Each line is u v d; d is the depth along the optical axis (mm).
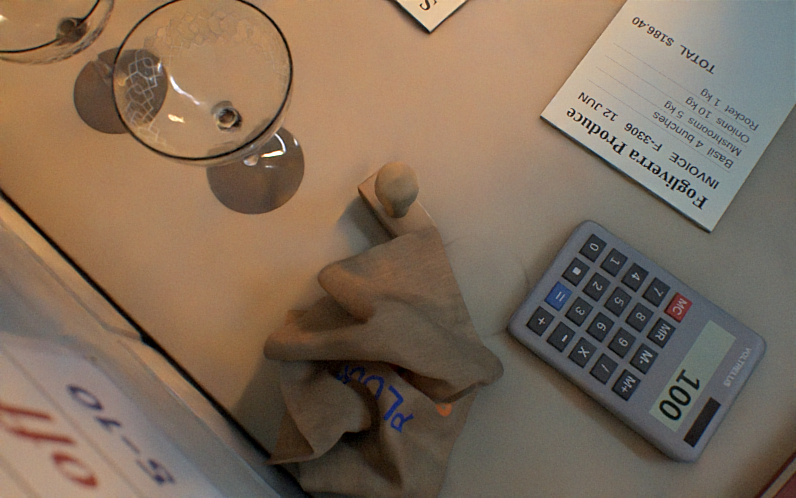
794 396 458
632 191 497
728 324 452
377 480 410
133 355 417
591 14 536
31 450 167
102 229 494
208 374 466
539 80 521
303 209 496
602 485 445
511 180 500
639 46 523
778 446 450
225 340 472
